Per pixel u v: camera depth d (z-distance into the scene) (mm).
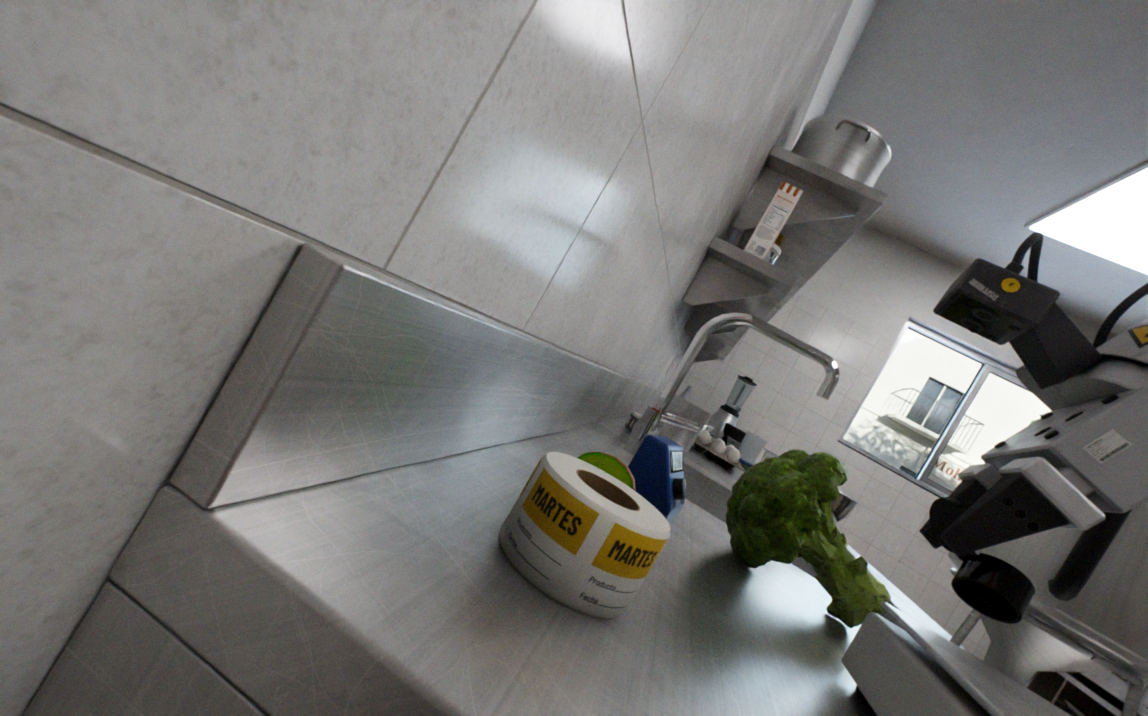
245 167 154
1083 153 2198
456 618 201
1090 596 414
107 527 177
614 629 260
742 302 1600
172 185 140
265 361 182
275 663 171
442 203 246
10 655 173
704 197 864
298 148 166
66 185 121
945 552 3393
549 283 428
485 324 307
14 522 151
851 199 1384
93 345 143
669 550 441
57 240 125
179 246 149
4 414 134
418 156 216
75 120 117
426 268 262
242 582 176
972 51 2021
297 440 206
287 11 143
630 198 505
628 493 312
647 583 343
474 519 293
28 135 112
